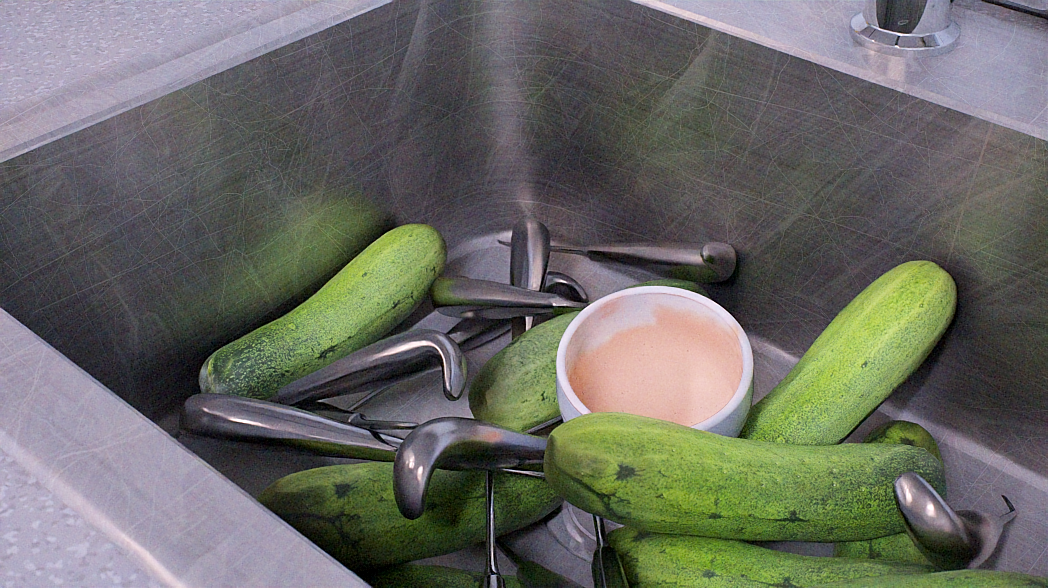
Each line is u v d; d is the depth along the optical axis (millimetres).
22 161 579
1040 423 635
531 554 610
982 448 661
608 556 533
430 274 742
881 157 639
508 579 545
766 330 730
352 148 724
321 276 738
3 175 575
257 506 395
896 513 539
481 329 728
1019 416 641
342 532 528
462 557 609
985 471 653
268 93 668
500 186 811
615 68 733
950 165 615
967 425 664
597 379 635
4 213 581
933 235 636
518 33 763
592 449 524
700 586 531
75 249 614
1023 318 620
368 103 722
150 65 640
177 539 382
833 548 612
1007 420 647
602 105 750
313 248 727
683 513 526
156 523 387
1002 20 671
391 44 720
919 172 628
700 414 625
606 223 784
